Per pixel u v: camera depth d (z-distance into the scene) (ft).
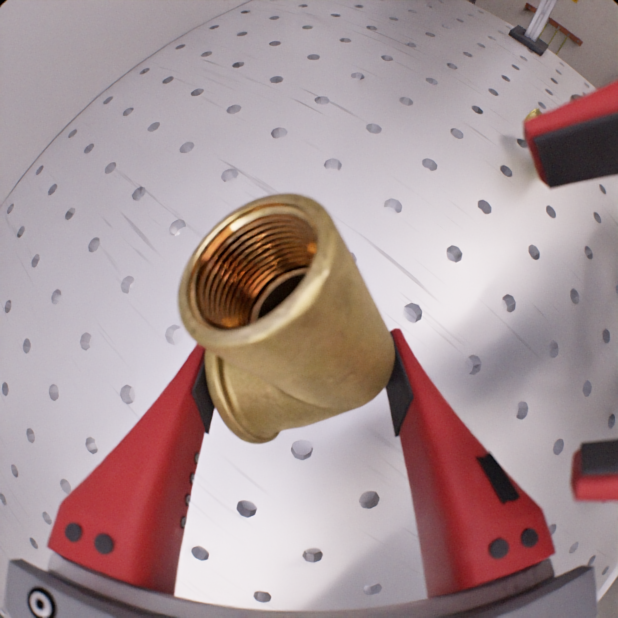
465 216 0.665
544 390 0.582
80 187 0.701
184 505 0.213
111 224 0.671
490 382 0.590
